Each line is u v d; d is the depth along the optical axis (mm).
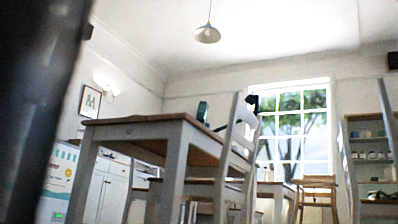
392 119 1163
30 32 136
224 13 3901
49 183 2837
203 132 1652
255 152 1745
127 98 4869
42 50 137
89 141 1734
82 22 638
